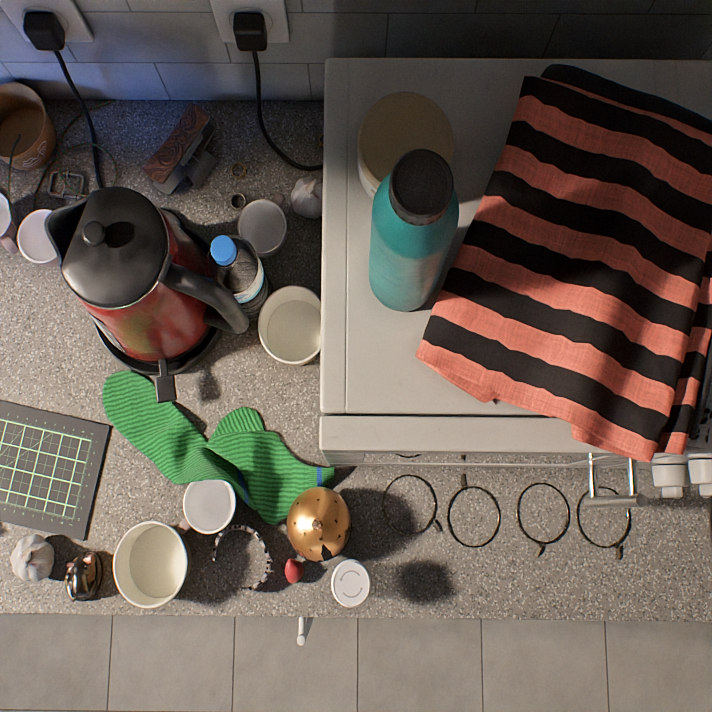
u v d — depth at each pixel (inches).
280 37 35.16
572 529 37.50
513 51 36.79
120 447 38.36
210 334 38.57
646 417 26.44
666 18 34.22
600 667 70.37
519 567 37.22
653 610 36.83
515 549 37.36
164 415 38.44
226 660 70.74
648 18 34.23
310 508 35.00
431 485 37.92
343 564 34.58
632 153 27.43
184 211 40.43
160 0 33.36
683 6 33.40
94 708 70.13
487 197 27.79
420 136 27.59
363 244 28.97
